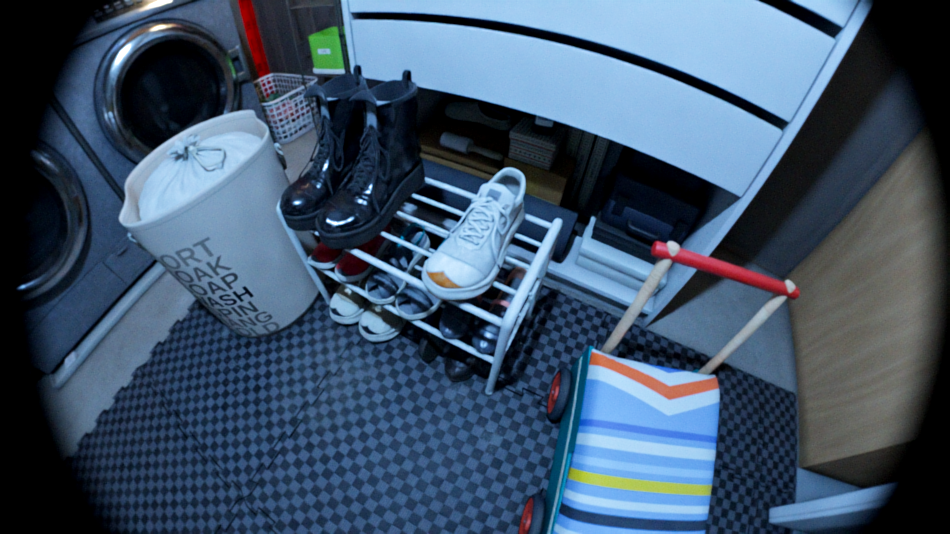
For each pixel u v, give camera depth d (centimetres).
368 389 74.6
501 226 51.8
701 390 49.8
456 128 113.4
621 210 81.4
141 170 51.9
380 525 54.7
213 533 45.5
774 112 38.6
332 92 56.5
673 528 37.2
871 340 54.6
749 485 59.2
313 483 58.3
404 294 64.6
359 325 80.4
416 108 54.4
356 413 70.4
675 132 51.2
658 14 38.4
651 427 46.2
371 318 80.0
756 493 57.6
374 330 78.9
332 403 71.2
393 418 70.7
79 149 52.8
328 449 63.9
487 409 74.0
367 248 69.9
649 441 45.1
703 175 53.8
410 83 52.9
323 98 48.5
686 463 42.7
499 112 113.0
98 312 71.6
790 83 34.0
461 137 99.6
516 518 58.0
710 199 70.0
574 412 59.4
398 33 60.8
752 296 103.6
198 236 48.8
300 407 69.3
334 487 58.6
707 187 74.7
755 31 32.2
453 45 58.5
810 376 74.8
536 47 52.1
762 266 113.4
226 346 76.2
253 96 107.6
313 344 80.5
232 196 51.2
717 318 96.5
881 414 43.3
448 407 73.7
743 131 43.9
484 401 75.2
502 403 75.2
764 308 42.2
